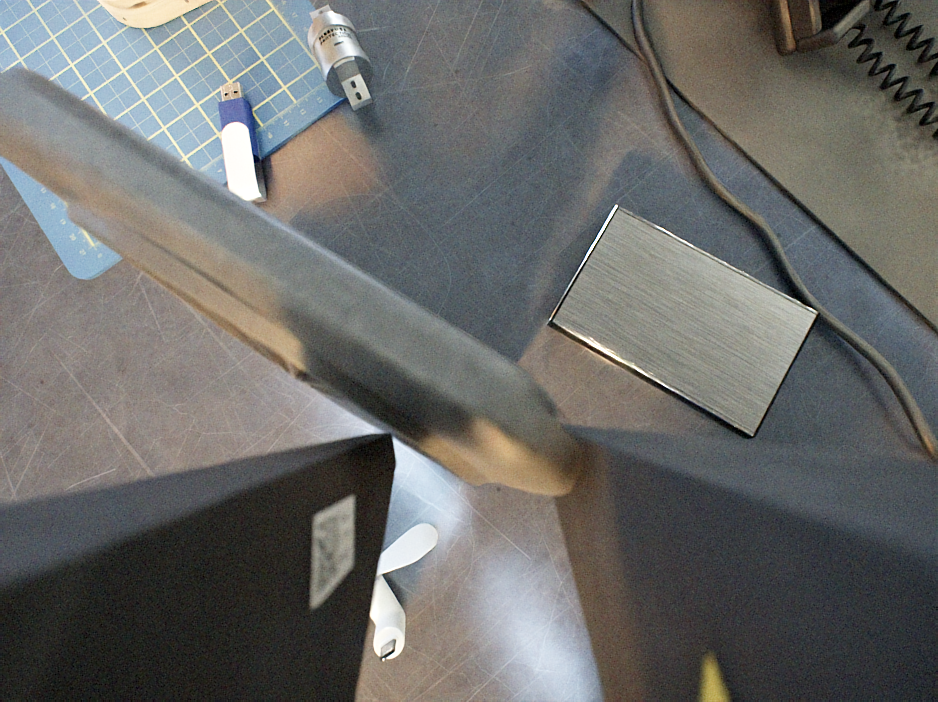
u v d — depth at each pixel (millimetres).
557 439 62
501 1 260
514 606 219
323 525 55
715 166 242
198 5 264
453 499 226
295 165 253
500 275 240
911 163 234
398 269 243
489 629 218
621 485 51
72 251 250
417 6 262
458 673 216
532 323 236
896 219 231
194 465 234
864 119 238
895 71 230
